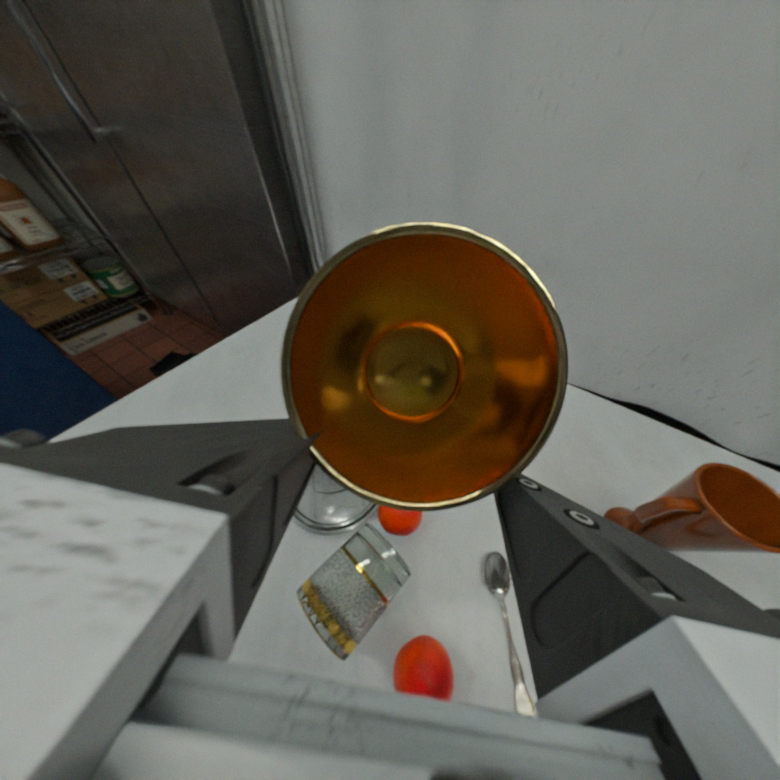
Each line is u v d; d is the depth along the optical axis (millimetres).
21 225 1166
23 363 791
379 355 164
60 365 876
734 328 359
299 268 746
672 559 60
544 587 62
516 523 80
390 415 164
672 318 376
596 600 50
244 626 282
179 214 842
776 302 325
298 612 291
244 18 446
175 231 931
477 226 433
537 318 72
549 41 283
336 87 426
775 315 333
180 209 820
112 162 858
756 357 367
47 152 1088
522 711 252
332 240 617
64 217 1496
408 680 231
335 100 437
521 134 340
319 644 276
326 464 72
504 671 269
